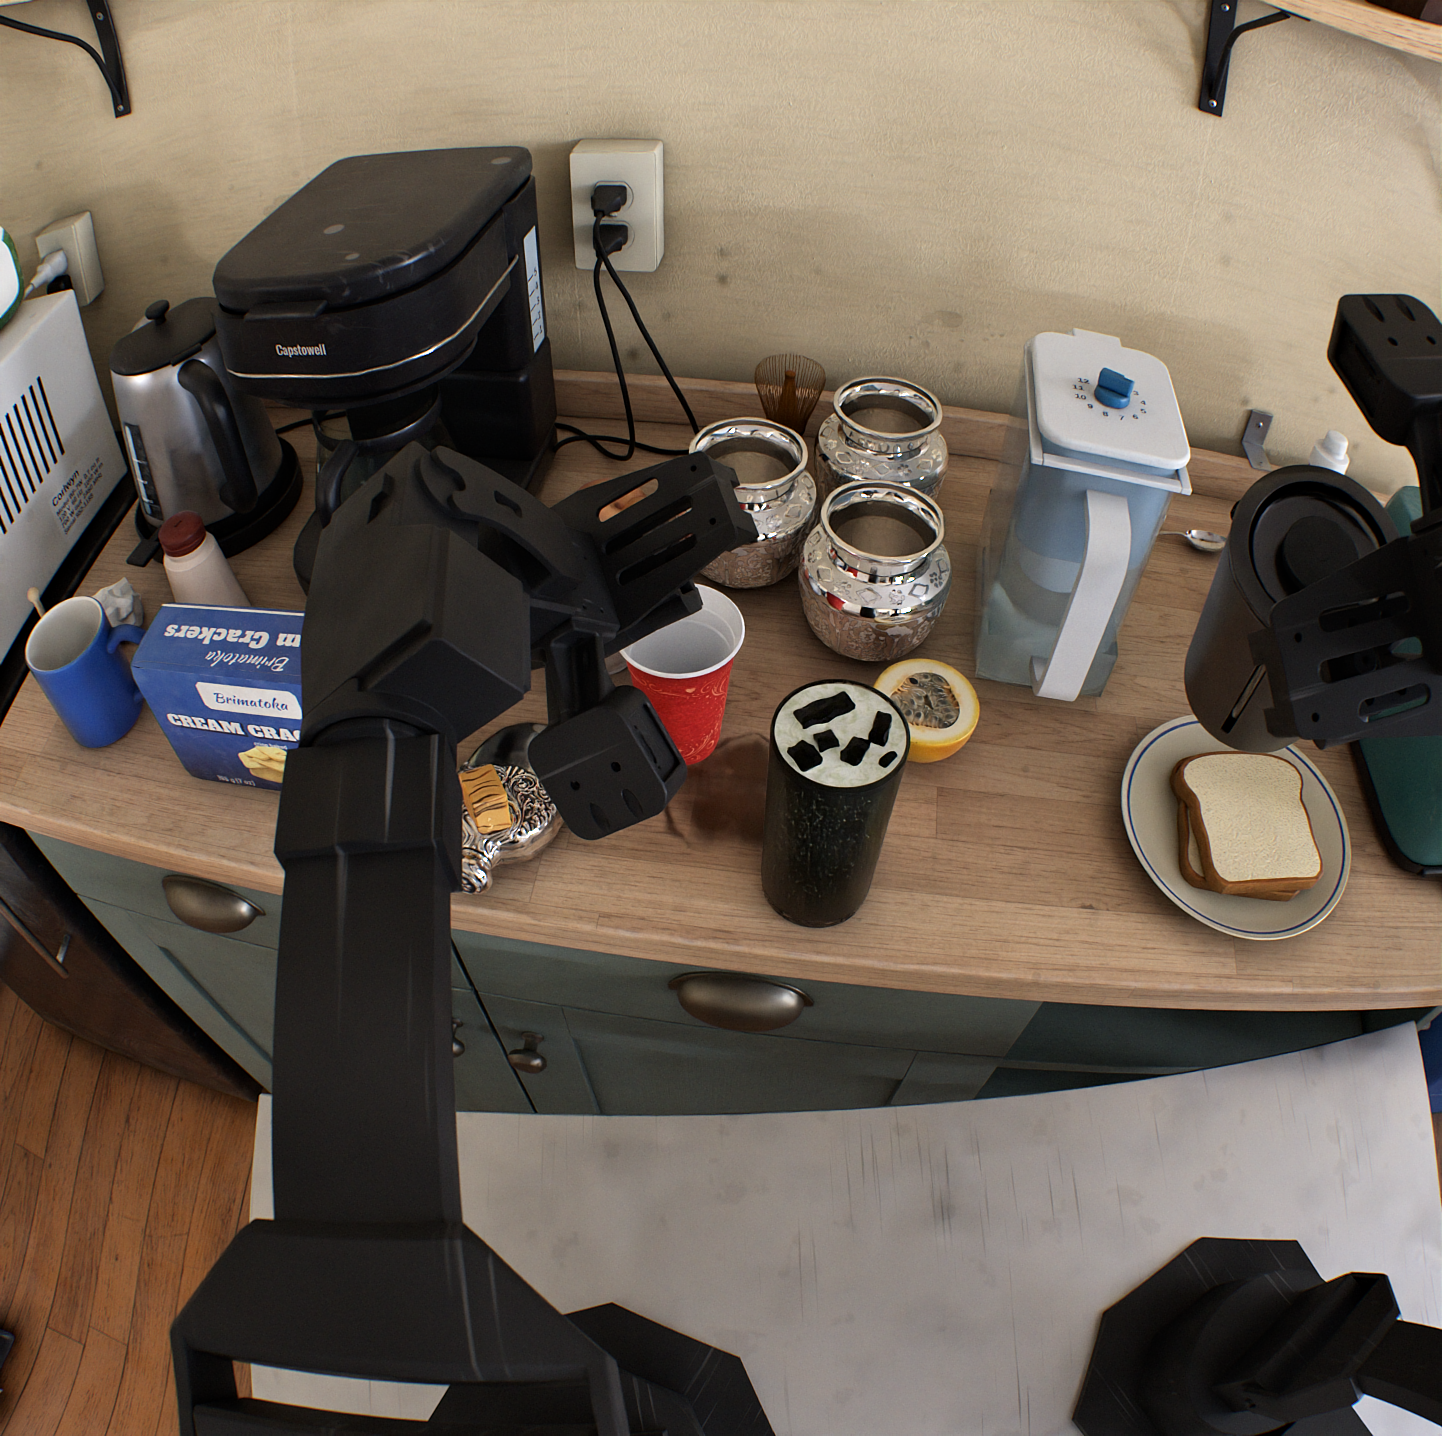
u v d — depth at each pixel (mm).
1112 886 653
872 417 859
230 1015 1027
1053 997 629
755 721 731
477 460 854
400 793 257
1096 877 657
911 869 659
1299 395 852
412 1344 167
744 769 705
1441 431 246
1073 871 660
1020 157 732
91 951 928
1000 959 620
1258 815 650
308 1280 173
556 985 761
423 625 259
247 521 830
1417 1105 613
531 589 370
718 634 671
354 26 668
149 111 713
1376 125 594
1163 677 769
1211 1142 616
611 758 386
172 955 908
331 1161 197
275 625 610
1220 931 630
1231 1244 557
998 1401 507
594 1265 569
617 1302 554
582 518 434
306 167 791
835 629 722
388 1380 177
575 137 768
